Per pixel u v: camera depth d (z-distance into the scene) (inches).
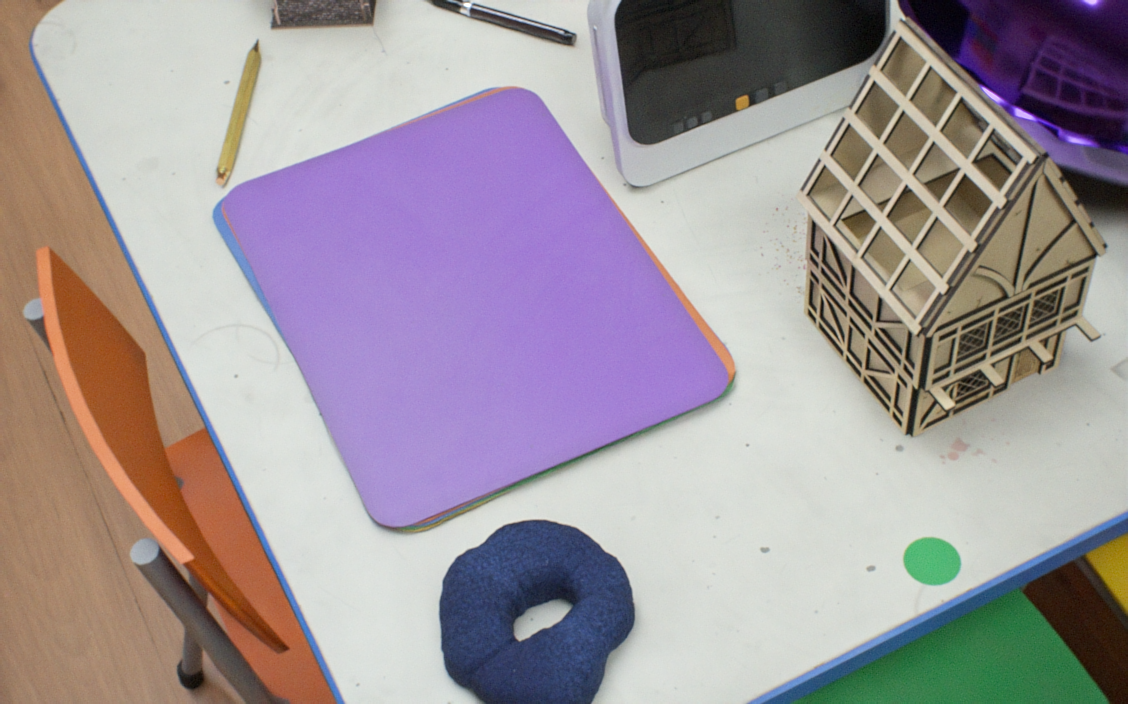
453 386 41.33
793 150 46.34
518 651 35.79
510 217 44.79
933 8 42.32
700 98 44.45
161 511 42.19
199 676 63.10
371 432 40.58
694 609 37.53
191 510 52.27
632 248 43.89
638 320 42.37
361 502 39.74
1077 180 45.13
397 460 40.02
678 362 41.47
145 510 40.22
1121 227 44.01
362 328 42.63
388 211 45.14
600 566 37.16
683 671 36.59
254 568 51.00
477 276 43.54
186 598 41.87
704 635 37.11
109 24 51.05
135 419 46.62
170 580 41.07
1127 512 38.68
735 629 37.17
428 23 50.39
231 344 42.96
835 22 45.00
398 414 40.88
